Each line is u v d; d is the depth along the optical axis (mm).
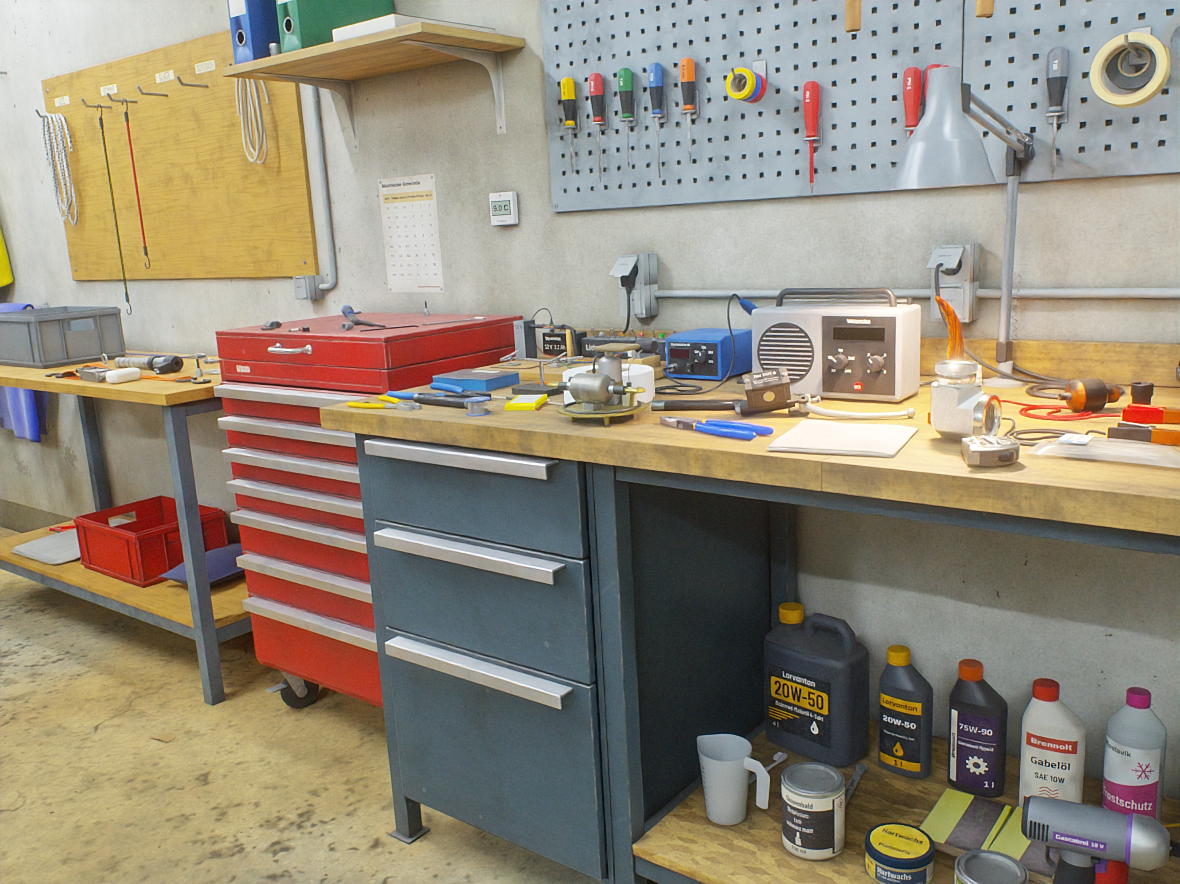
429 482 1789
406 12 2496
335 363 2214
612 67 2153
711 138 2060
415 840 2075
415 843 2065
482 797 1875
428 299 2650
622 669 1626
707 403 1647
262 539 2494
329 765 2388
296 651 2502
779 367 1716
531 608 1697
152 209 3329
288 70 2438
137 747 2523
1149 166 1593
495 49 2304
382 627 1985
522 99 2332
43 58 3583
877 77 1821
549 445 1557
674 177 2115
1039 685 1668
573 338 2163
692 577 1850
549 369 2091
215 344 3288
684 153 2089
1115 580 1759
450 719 1886
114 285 3598
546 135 2311
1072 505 1109
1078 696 1837
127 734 2594
